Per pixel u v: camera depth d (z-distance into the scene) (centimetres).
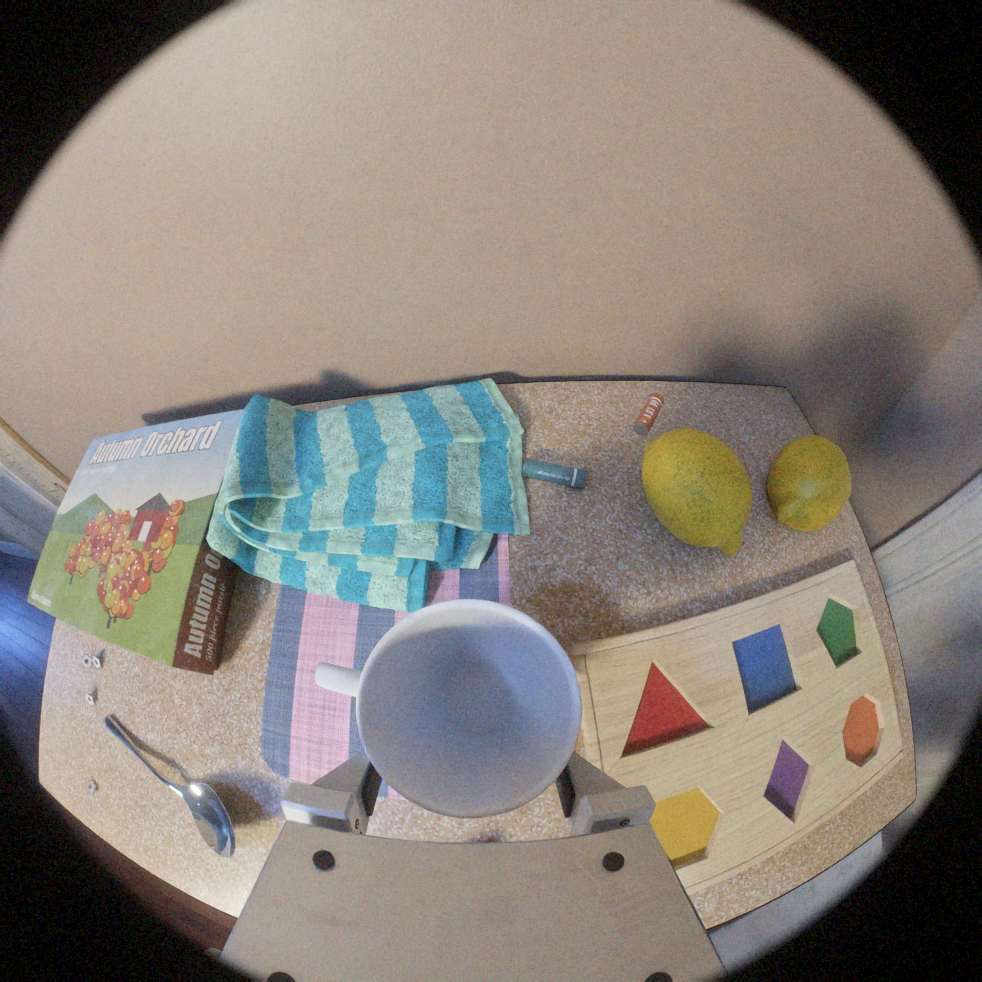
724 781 14.9
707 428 30.9
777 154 15.2
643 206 21.6
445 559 23.3
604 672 19.7
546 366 36.3
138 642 16.6
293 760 17.7
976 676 18.5
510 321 31.5
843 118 10.0
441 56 12.4
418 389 35.2
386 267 26.0
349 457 26.5
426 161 18.9
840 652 18.2
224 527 22.0
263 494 23.0
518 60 12.8
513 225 23.6
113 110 7.8
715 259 24.7
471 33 11.1
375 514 24.3
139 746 16.4
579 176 20.0
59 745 13.9
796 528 22.8
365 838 6.9
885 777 11.6
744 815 13.2
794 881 9.6
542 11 9.6
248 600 24.0
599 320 31.4
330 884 5.1
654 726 18.1
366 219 22.3
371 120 15.8
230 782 16.3
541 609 23.3
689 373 36.8
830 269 22.6
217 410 37.6
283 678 20.8
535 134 17.4
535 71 13.5
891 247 17.7
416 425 28.2
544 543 25.8
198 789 15.3
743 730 16.5
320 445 27.5
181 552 20.4
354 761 10.8
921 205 12.1
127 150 11.2
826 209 17.6
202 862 12.1
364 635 22.6
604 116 15.9
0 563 97.5
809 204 17.8
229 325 28.2
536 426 31.6
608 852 6.5
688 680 18.8
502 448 29.2
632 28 9.9
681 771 15.8
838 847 9.9
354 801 8.4
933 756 21.4
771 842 11.6
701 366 35.8
